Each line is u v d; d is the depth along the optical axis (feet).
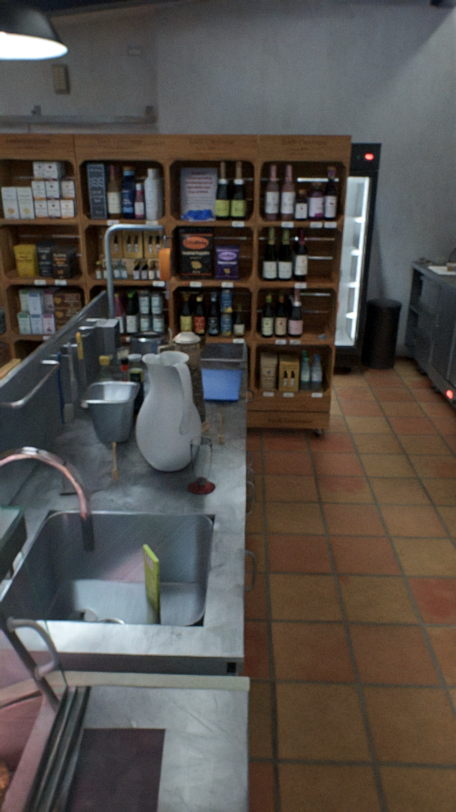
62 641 3.549
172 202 11.550
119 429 5.975
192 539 4.914
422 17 15.237
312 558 9.120
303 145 10.700
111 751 2.887
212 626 3.672
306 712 6.562
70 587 4.996
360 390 15.879
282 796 5.689
